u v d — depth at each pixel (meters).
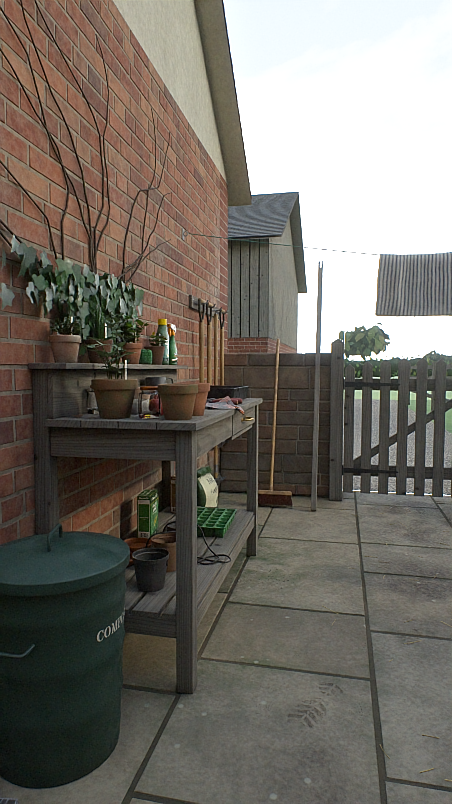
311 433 4.123
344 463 3.972
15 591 1.196
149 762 1.344
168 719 1.515
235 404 2.252
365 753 1.377
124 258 2.339
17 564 1.269
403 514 3.640
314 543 3.030
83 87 1.974
